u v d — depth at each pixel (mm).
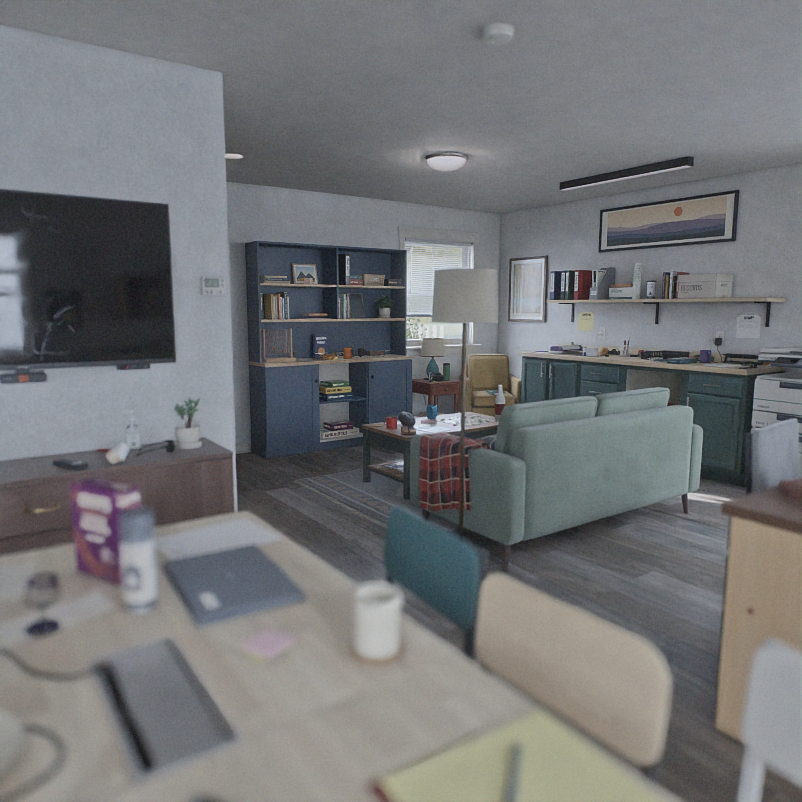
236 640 1174
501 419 3371
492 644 1310
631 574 3253
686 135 4064
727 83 3122
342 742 899
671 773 1864
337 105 3473
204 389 3119
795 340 4941
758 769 1070
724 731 2042
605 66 2905
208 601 1279
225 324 3141
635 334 6093
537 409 3422
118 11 2373
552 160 4760
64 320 2657
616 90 3225
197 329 3066
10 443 2674
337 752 879
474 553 1455
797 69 2938
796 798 1769
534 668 1221
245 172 5203
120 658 1115
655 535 3811
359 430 6392
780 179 4939
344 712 966
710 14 2389
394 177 5392
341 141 4226
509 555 3286
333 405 6423
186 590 1329
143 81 2804
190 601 1279
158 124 2859
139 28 2517
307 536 3786
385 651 1103
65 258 2633
